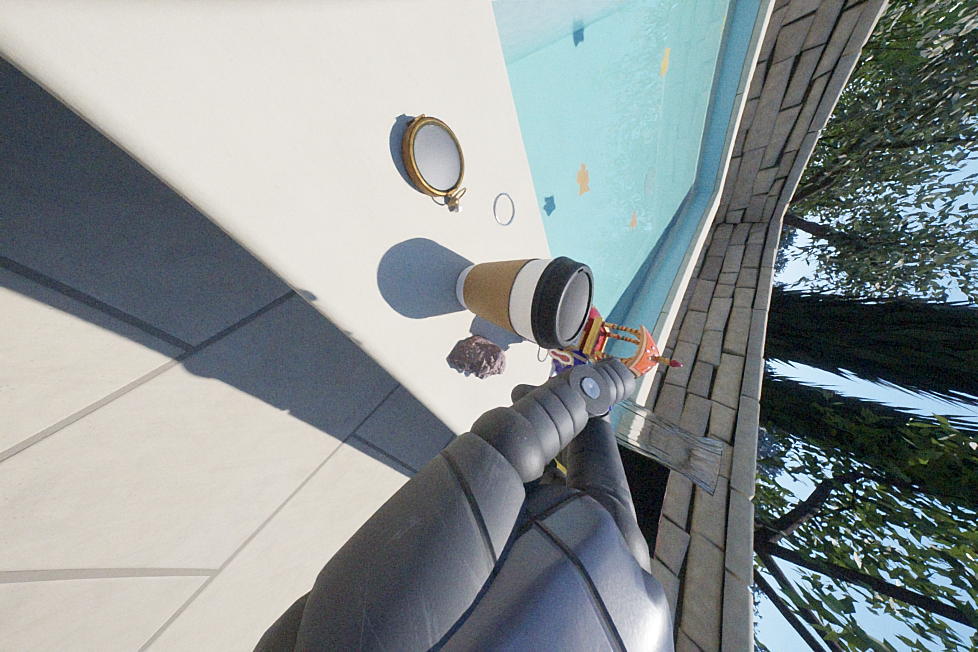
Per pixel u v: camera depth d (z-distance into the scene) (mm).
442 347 216
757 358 1634
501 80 211
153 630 515
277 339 539
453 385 235
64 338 385
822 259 3817
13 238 353
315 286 140
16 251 355
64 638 452
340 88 134
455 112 185
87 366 401
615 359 97
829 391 4485
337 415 658
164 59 99
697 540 1195
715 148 1881
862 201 5004
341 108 136
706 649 1020
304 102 125
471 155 202
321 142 132
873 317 3631
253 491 566
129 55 95
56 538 421
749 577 1083
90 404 410
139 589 490
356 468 726
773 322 4220
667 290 1444
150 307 424
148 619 507
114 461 435
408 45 155
